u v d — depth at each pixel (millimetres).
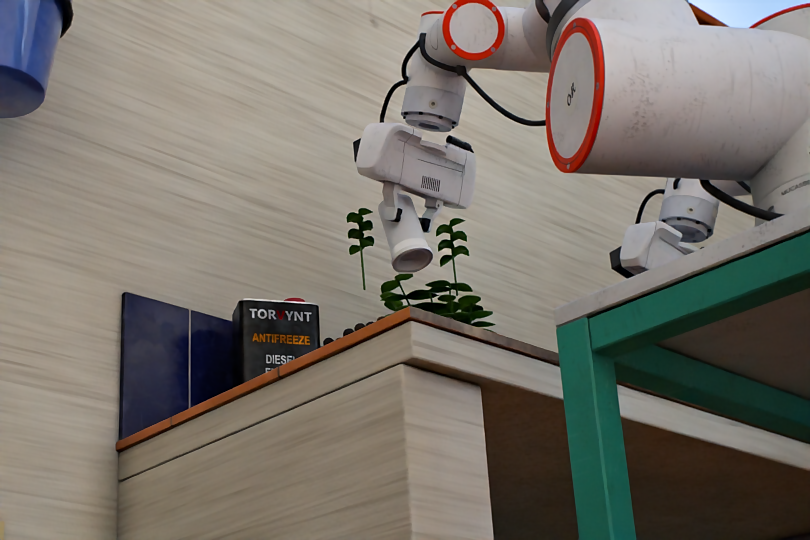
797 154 965
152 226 1759
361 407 1270
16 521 1495
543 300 2268
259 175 1919
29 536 1499
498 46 1631
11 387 1545
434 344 1252
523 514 1797
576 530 1892
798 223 845
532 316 2234
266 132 1957
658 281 921
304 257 1926
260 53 2003
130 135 1785
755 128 965
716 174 1000
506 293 2207
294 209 1944
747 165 988
